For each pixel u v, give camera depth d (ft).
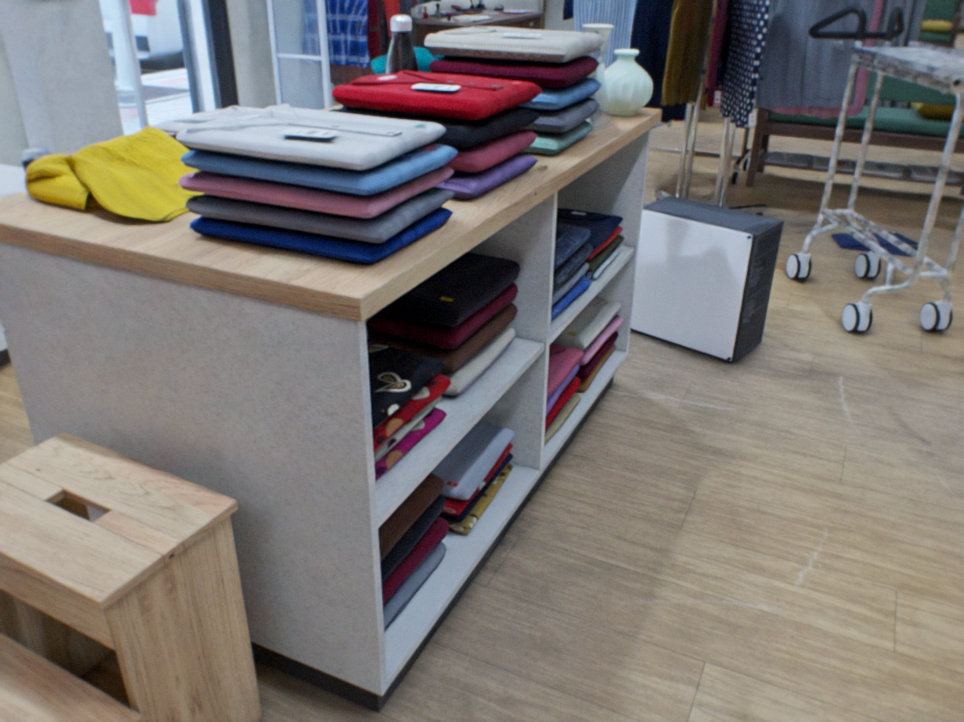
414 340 5.178
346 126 3.896
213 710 4.374
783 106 11.791
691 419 7.895
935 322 9.598
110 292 4.175
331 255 3.754
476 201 4.675
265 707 4.875
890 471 7.154
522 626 5.478
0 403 7.998
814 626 5.512
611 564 6.036
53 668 4.088
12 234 4.220
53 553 3.725
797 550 6.203
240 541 4.576
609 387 8.443
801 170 16.718
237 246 3.941
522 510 6.597
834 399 8.279
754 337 9.251
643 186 7.599
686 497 6.780
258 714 4.758
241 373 4.000
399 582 4.965
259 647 5.118
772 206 14.382
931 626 5.525
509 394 6.299
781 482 6.986
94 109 8.857
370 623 4.374
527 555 6.113
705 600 5.717
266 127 3.896
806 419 7.922
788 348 9.315
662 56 11.380
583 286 6.749
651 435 7.628
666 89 10.826
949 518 6.575
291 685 5.021
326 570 4.349
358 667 4.585
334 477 4.020
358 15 14.539
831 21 10.250
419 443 4.759
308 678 5.024
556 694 4.986
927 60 8.972
